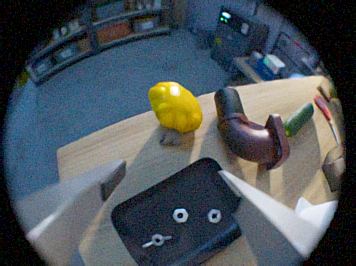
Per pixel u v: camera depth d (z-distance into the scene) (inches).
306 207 7.52
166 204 7.85
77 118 51.46
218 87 59.33
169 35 77.09
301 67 32.75
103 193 2.16
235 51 50.09
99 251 6.59
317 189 8.23
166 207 7.78
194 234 7.23
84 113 52.39
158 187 7.73
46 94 57.75
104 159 8.80
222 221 7.52
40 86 61.05
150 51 68.97
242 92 11.43
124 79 59.66
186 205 7.86
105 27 57.34
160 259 6.60
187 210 7.75
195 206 7.85
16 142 46.17
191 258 6.53
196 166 8.32
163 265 6.44
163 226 7.37
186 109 8.06
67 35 49.19
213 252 6.33
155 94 7.91
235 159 9.09
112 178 2.48
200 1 58.61
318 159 9.31
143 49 69.91
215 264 6.58
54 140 47.46
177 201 7.93
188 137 9.56
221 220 7.55
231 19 40.88
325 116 11.54
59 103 54.78
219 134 9.73
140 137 9.45
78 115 52.02
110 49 71.12
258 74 42.02
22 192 37.64
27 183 39.52
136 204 7.60
